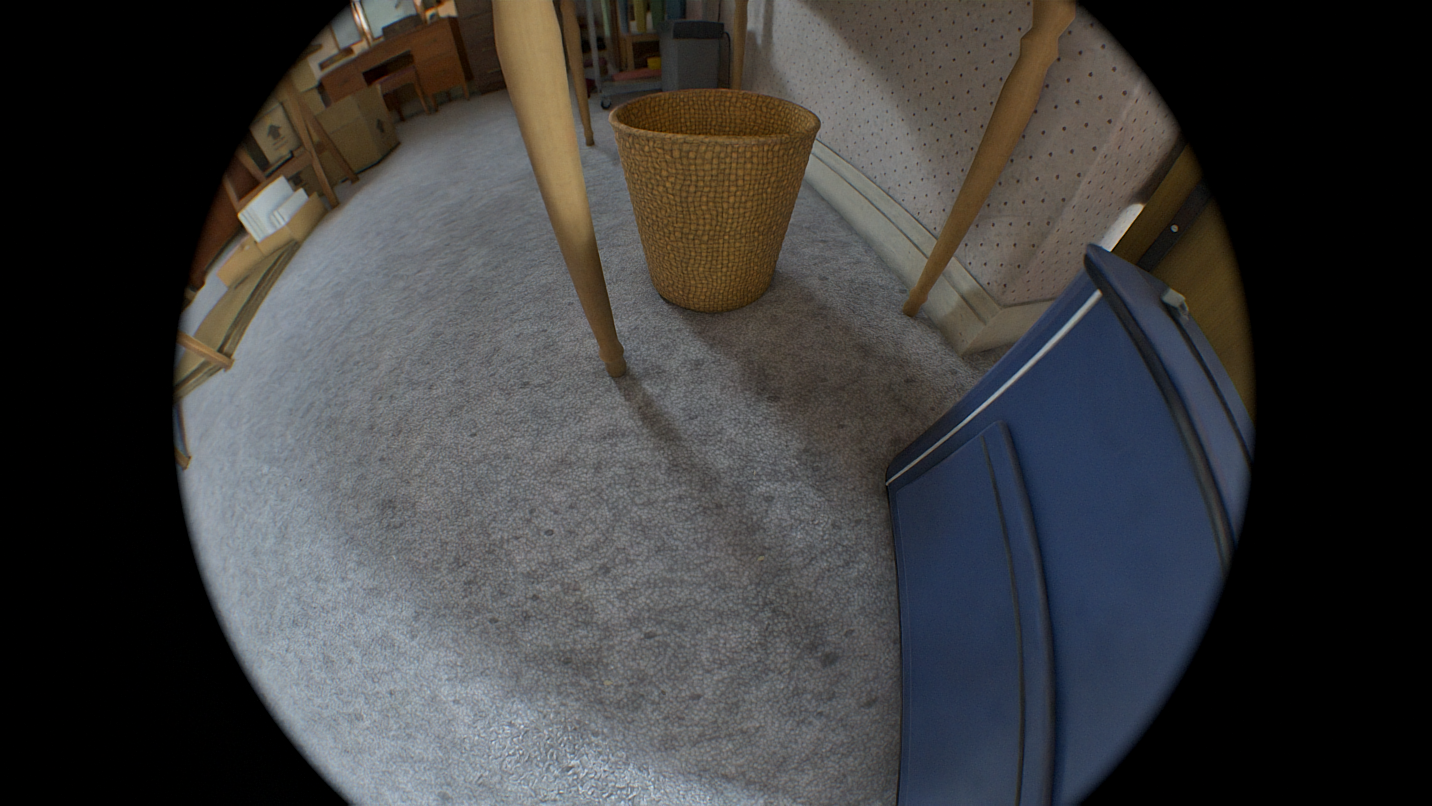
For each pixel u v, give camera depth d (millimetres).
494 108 1498
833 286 590
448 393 457
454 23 1364
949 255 438
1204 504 61
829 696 284
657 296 561
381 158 1179
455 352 497
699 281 476
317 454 386
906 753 224
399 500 367
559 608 324
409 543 340
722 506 392
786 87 753
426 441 415
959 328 504
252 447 373
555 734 252
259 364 485
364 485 371
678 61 861
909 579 293
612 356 436
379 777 174
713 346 509
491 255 633
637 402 458
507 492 387
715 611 332
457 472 395
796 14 569
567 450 420
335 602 280
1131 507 101
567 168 227
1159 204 227
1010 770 107
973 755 141
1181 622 57
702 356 499
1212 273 180
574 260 302
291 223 732
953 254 439
